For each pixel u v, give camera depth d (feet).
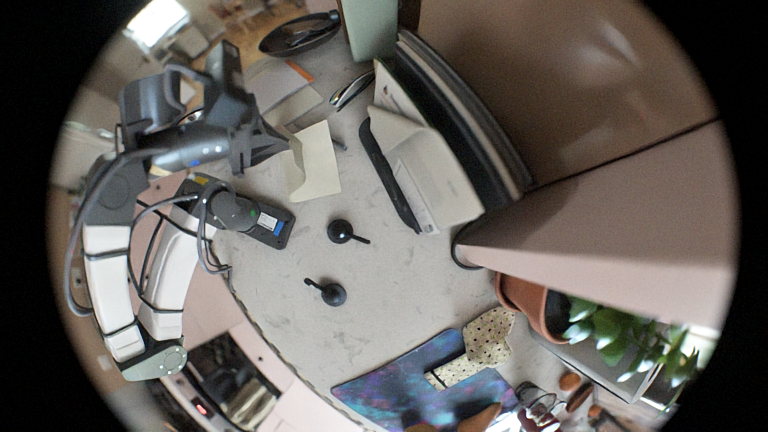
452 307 0.982
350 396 0.917
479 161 0.537
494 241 0.656
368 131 1.033
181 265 0.518
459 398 0.913
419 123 0.554
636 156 0.281
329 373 0.942
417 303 0.984
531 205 0.726
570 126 0.479
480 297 0.985
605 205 0.292
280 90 1.035
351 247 1.007
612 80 0.215
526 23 0.292
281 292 0.985
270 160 1.048
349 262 1.001
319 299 0.984
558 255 0.312
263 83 1.046
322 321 0.973
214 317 2.757
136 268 1.489
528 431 0.589
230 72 0.283
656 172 0.171
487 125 0.517
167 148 0.319
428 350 0.950
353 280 0.994
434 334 0.968
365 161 1.045
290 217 0.985
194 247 0.579
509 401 0.898
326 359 0.952
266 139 0.685
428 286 0.992
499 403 0.857
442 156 0.528
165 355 0.317
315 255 1.003
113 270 0.184
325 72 1.107
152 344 0.288
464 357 0.914
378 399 0.916
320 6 1.545
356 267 0.999
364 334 0.968
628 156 0.325
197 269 3.058
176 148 0.357
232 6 2.602
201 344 2.025
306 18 0.982
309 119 1.070
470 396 0.913
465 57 0.639
